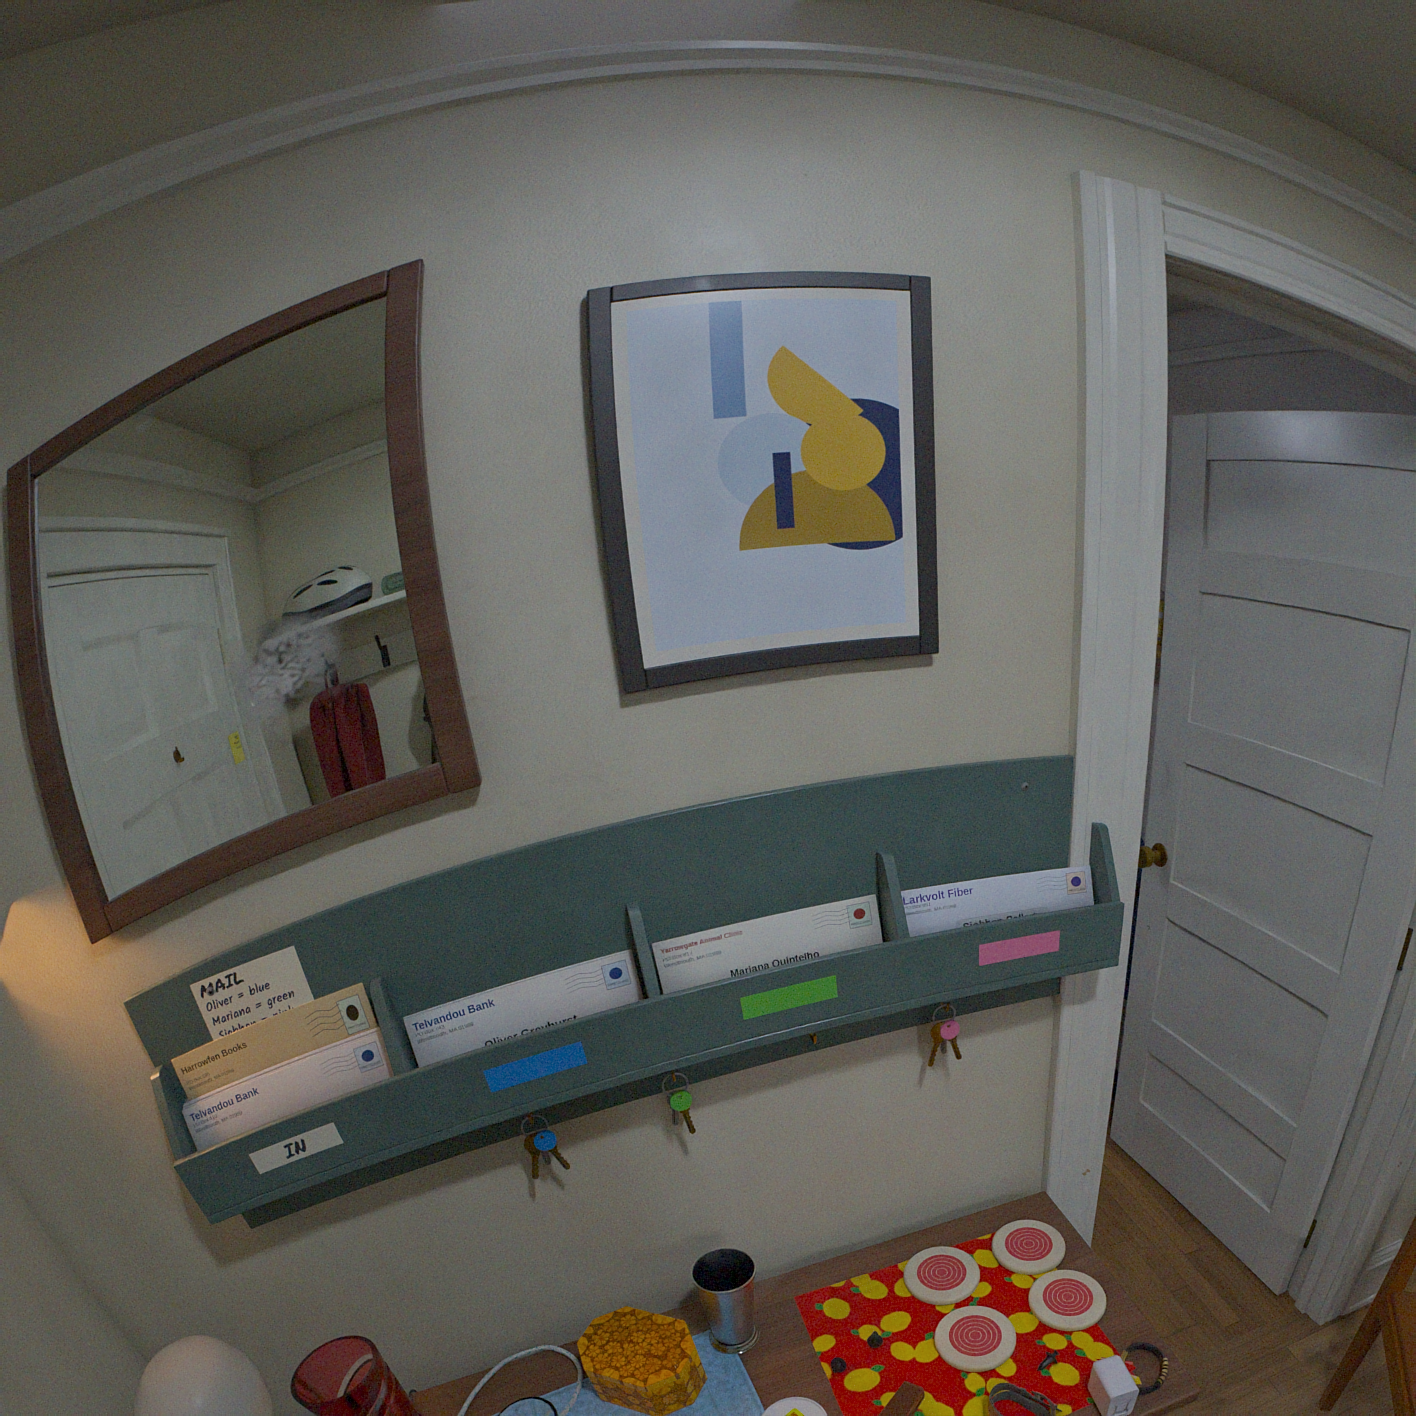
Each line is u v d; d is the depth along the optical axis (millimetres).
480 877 664
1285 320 529
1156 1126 2374
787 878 798
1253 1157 2053
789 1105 999
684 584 565
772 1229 1116
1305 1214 1933
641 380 418
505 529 478
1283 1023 1790
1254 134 256
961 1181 1205
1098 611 715
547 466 453
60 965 490
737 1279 1033
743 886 785
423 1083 703
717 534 545
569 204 245
